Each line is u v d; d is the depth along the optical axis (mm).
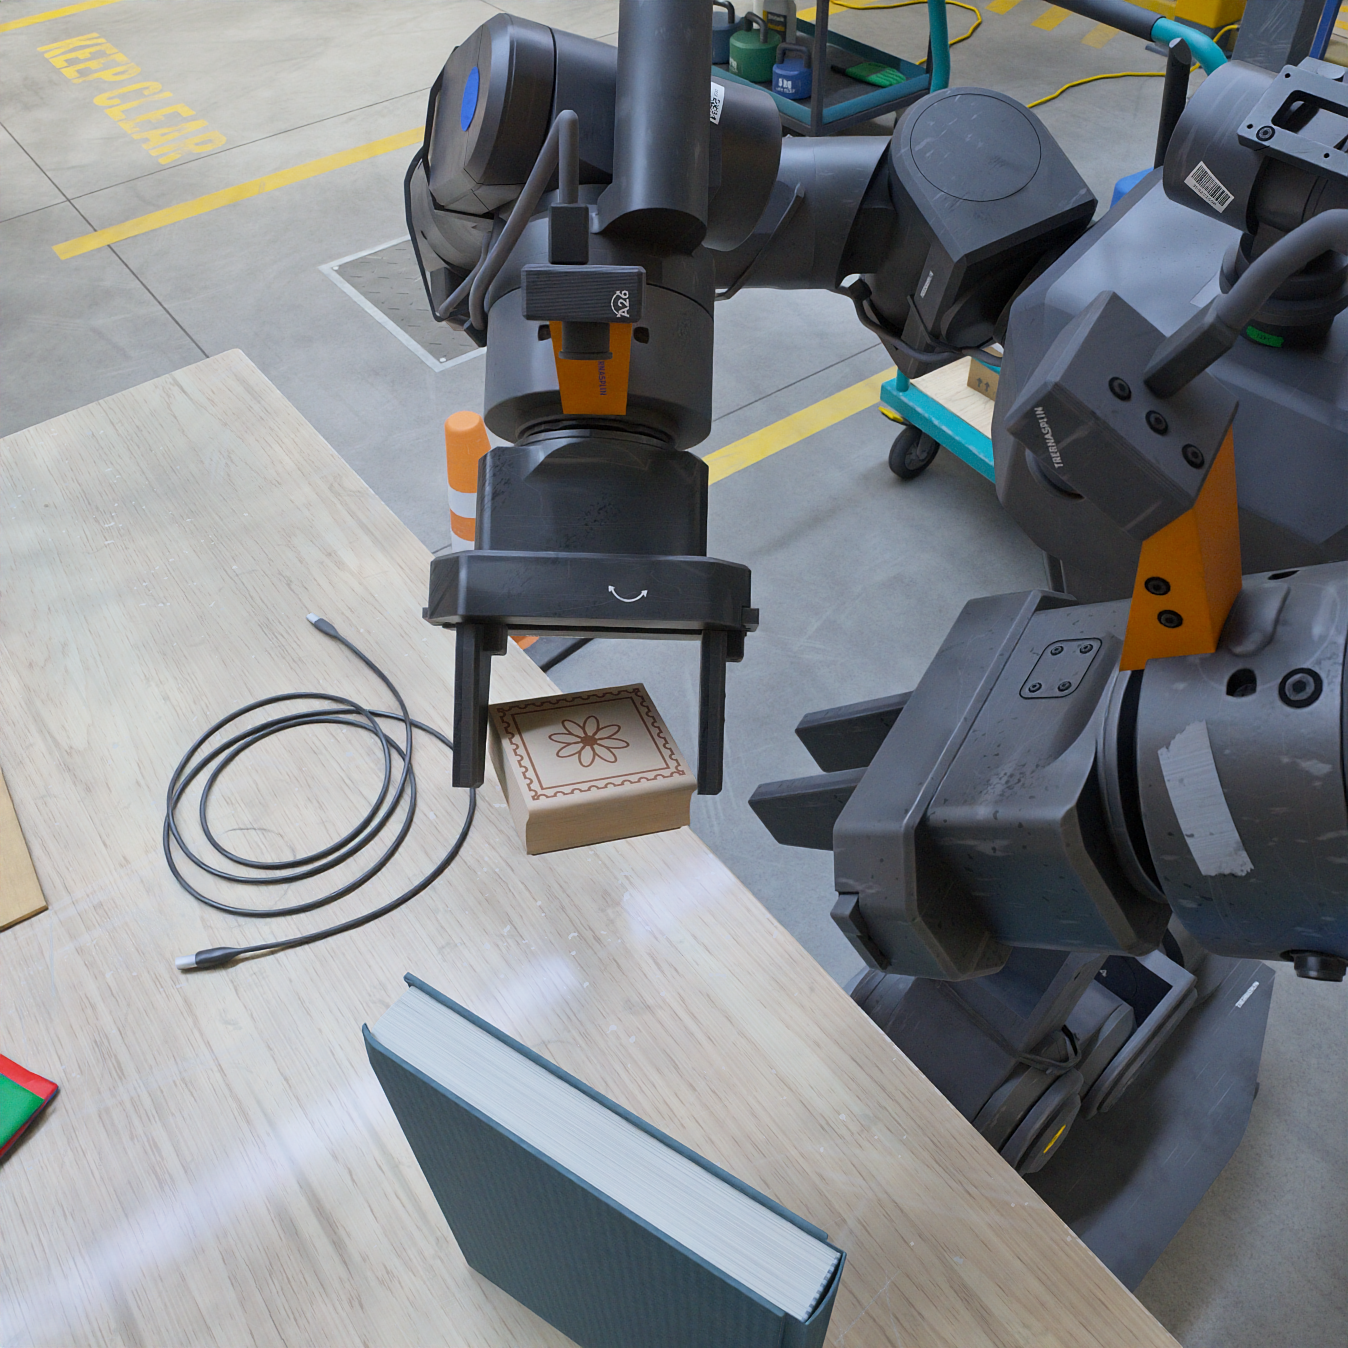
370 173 3526
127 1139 670
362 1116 676
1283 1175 1486
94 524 1046
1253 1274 1408
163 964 747
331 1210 641
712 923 755
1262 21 3485
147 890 785
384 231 3271
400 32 4340
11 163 3698
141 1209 643
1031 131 690
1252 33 3526
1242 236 572
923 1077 682
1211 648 247
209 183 3527
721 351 2802
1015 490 713
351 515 1042
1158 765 248
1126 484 222
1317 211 513
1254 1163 1498
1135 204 658
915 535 2337
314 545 1016
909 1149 654
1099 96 3754
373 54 4197
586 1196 394
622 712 471
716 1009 715
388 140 3683
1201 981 1467
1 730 885
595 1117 409
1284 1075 1575
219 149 3692
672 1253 381
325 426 2652
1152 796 249
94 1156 664
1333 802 222
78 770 856
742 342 2826
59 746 872
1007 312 710
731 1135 663
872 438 2554
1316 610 237
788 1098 676
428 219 626
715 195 473
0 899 778
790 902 1786
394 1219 637
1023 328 654
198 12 4599
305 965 743
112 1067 700
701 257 450
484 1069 422
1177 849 248
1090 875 268
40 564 1012
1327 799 223
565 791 432
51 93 4088
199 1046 708
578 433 434
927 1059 982
